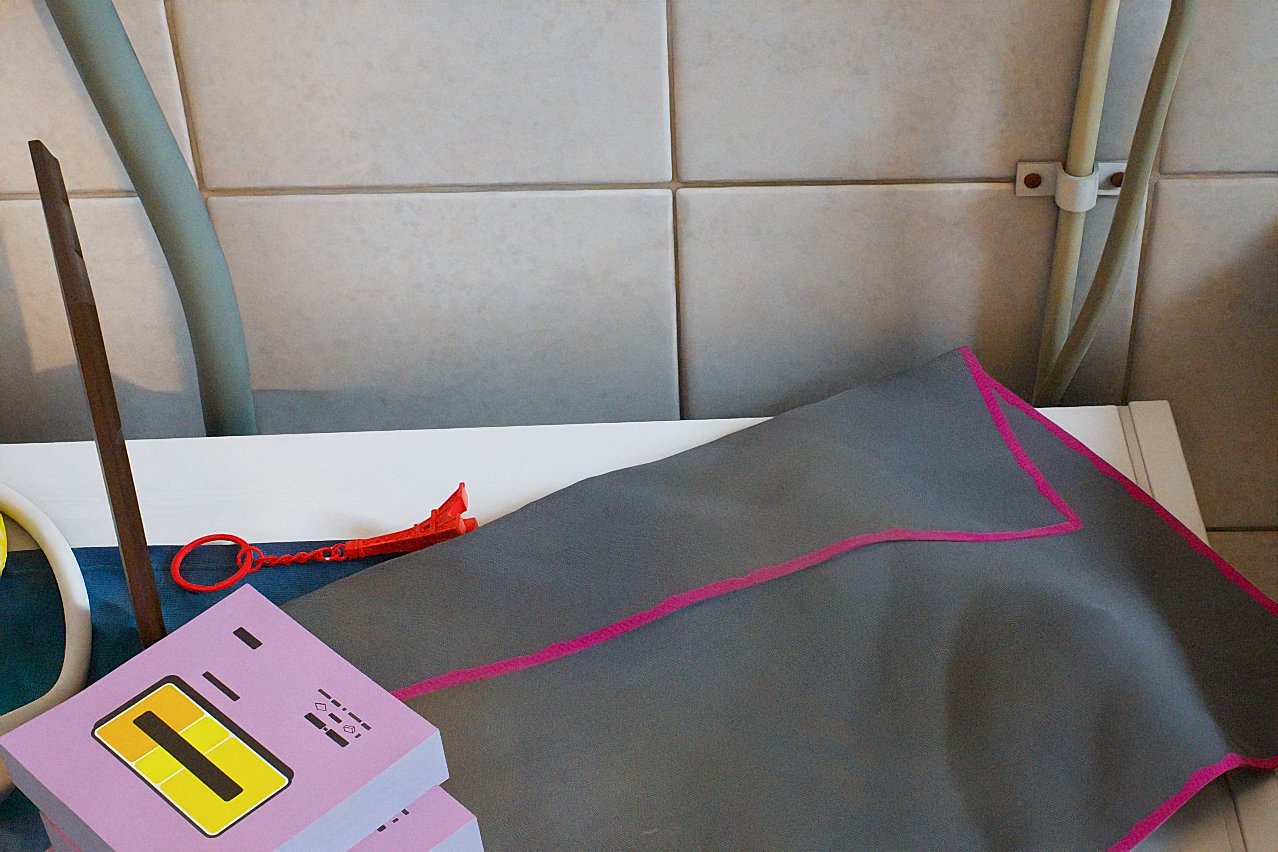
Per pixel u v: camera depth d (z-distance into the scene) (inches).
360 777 21.56
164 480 28.98
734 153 28.78
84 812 21.32
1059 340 30.11
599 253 29.82
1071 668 24.78
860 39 27.69
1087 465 28.49
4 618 27.13
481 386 31.29
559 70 28.06
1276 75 27.90
